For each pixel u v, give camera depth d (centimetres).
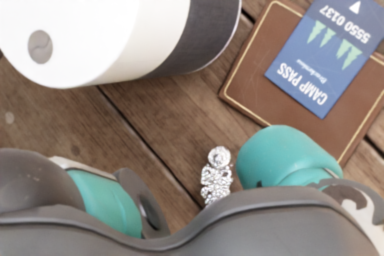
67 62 32.7
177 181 47.5
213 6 38.0
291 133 17.6
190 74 45.1
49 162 9.2
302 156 16.4
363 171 39.9
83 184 10.0
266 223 7.9
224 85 43.2
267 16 40.9
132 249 8.1
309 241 7.7
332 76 39.1
